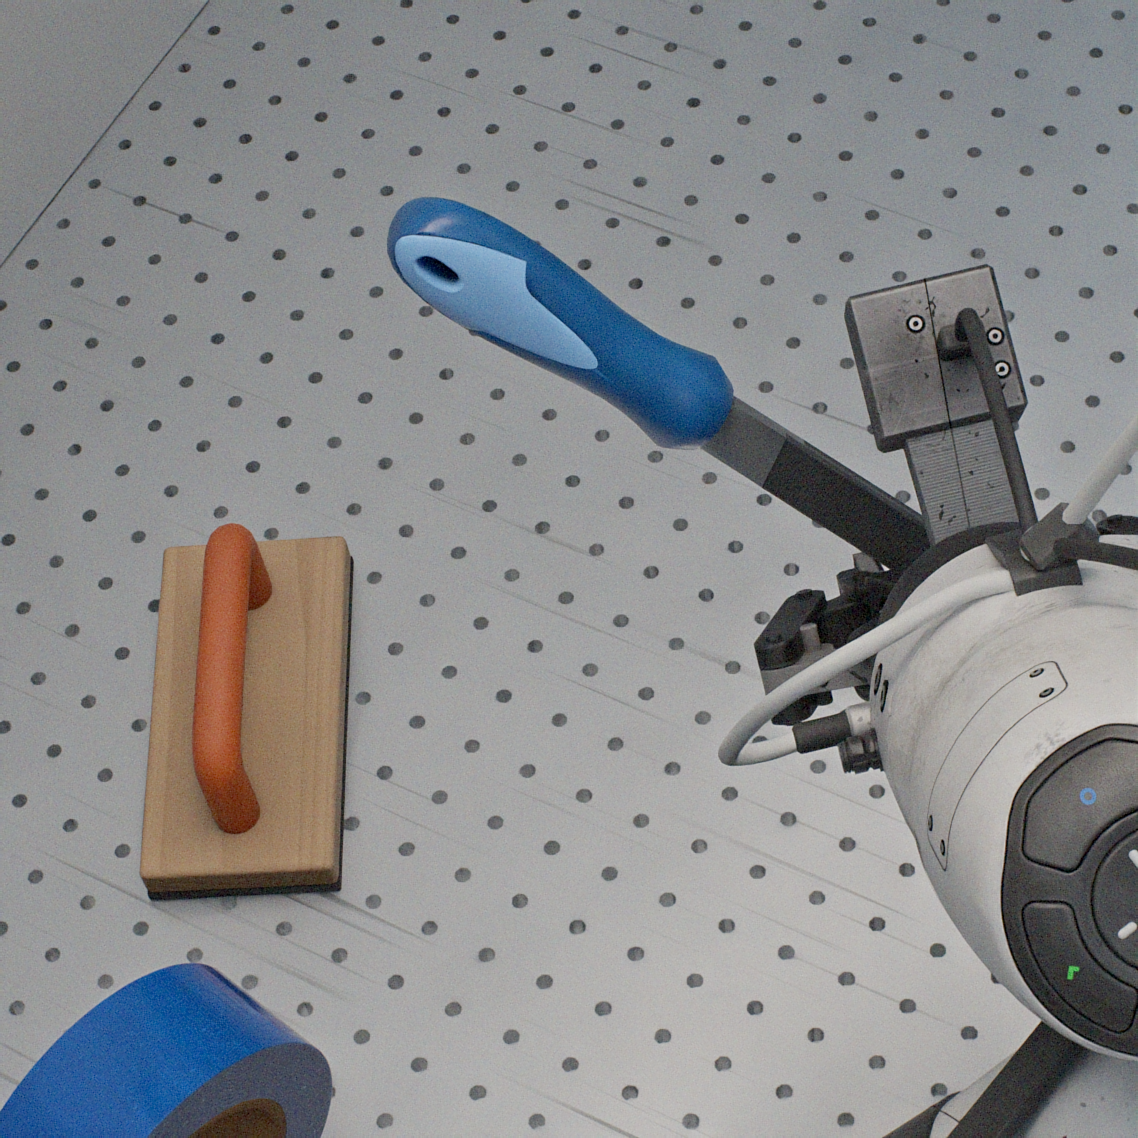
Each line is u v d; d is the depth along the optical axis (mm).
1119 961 633
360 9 1421
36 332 1339
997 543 772
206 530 1273
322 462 1285
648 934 1154
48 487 1294
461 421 1289
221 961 1166
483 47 1400
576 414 1284
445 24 1410
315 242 1349
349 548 1261
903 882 1153
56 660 1247
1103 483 712
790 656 880
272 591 1228
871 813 1170
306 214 1362
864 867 1159
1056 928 633
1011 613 733
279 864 1162
